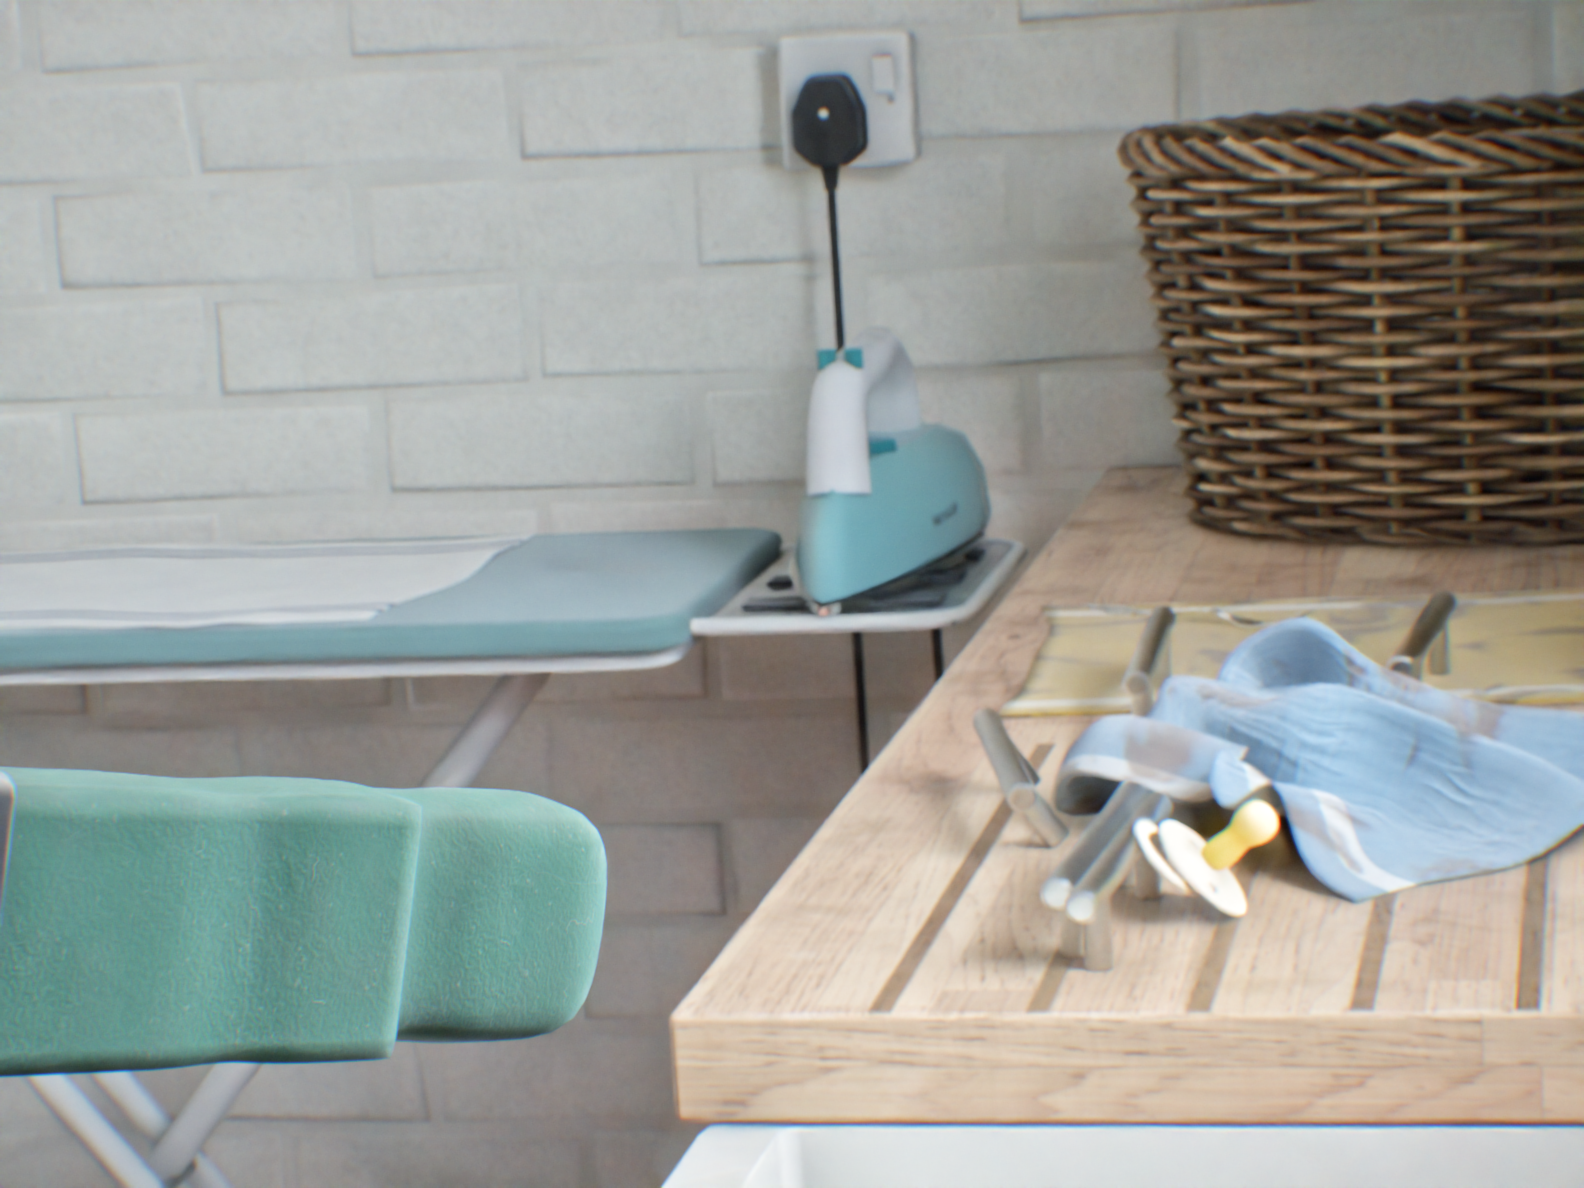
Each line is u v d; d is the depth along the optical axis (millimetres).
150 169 2713
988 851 1592
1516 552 2195
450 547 2604
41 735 2809
